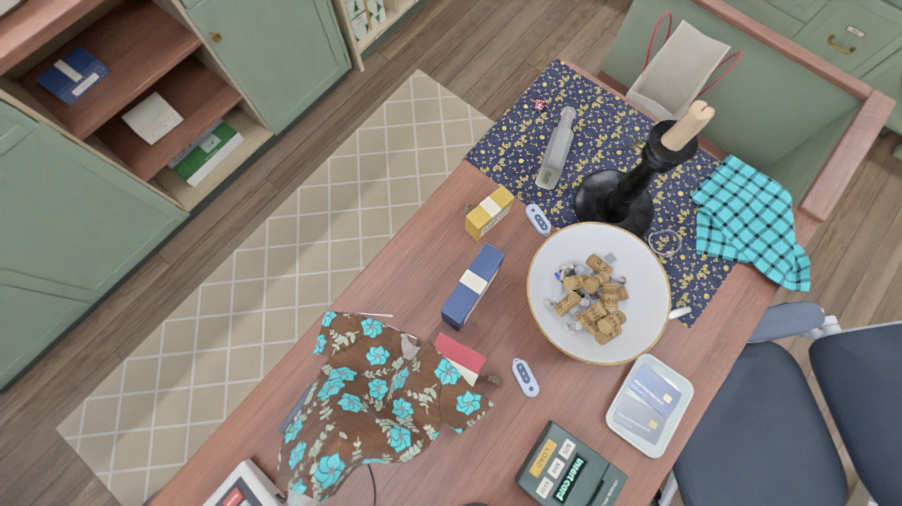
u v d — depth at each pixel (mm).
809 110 967
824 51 1758
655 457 659
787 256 751
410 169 1848
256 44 1440
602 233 697
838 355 1008
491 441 679
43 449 1514
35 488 1477
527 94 871
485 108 1946
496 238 781
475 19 2098
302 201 1801
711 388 705
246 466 640
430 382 612
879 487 967
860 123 839
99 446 1515
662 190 811
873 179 1848
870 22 1589
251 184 1826
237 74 1448
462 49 2044
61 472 1493
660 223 791
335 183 1826
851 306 1681
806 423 1096
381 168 1849
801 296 1692
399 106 1943
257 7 1357
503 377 709
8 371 1463
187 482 660
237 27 1345
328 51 1730
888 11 1528
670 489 1379
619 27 2088
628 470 668
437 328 732
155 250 1715
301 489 499
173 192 1695
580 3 2131
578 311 699
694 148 571
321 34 1643
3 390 1553
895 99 1720
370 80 1988
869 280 1713
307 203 1798
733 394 1109
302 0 1476
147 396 1566
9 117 1016
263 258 1725
